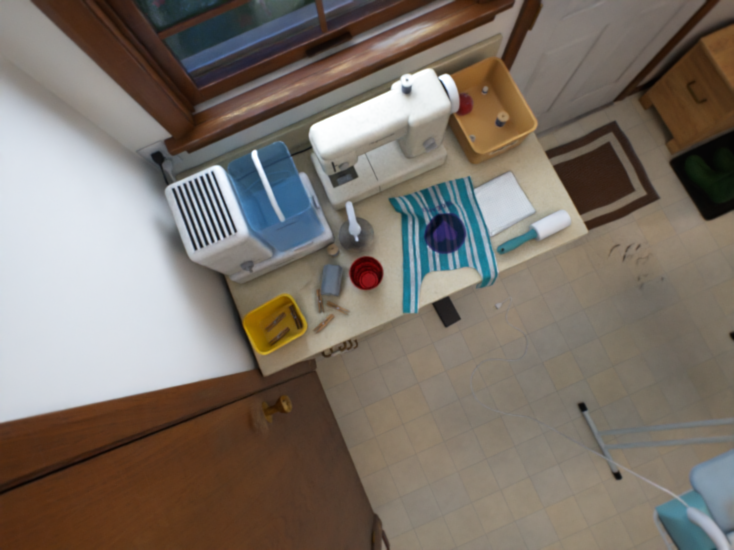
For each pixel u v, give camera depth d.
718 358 1.974
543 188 1.214
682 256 2.055
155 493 0.583
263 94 1.025
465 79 1.216
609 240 2.087
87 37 0.691
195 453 0.723
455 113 1.158
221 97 1.033
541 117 1.979
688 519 1.030
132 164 0.986
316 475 1.338
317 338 1.186
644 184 2.109
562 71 1.606
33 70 0.721
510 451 1.966
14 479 0.396
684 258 2.053
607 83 1.938
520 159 1.231
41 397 0.471
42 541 0.403
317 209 1.151
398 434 2.007
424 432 2.001
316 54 1.010
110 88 0.821
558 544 1.894
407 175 1.191
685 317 2.011
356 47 1.029
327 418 1.851
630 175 2.121
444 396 2.021
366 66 1.022
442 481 1.963
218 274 1.250
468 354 2.044
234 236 0.913
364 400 2.040
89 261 0.664
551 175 1.218
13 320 0.479
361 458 2.000
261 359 1.187
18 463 0.402
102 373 0.583
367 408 2.033
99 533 0.468
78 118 0.828
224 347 1.052
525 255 1.187
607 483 1.920
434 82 0.993
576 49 1.484
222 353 1.024
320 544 1.113
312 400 1.723
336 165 1.017
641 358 1.994
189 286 1.004
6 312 0.474
